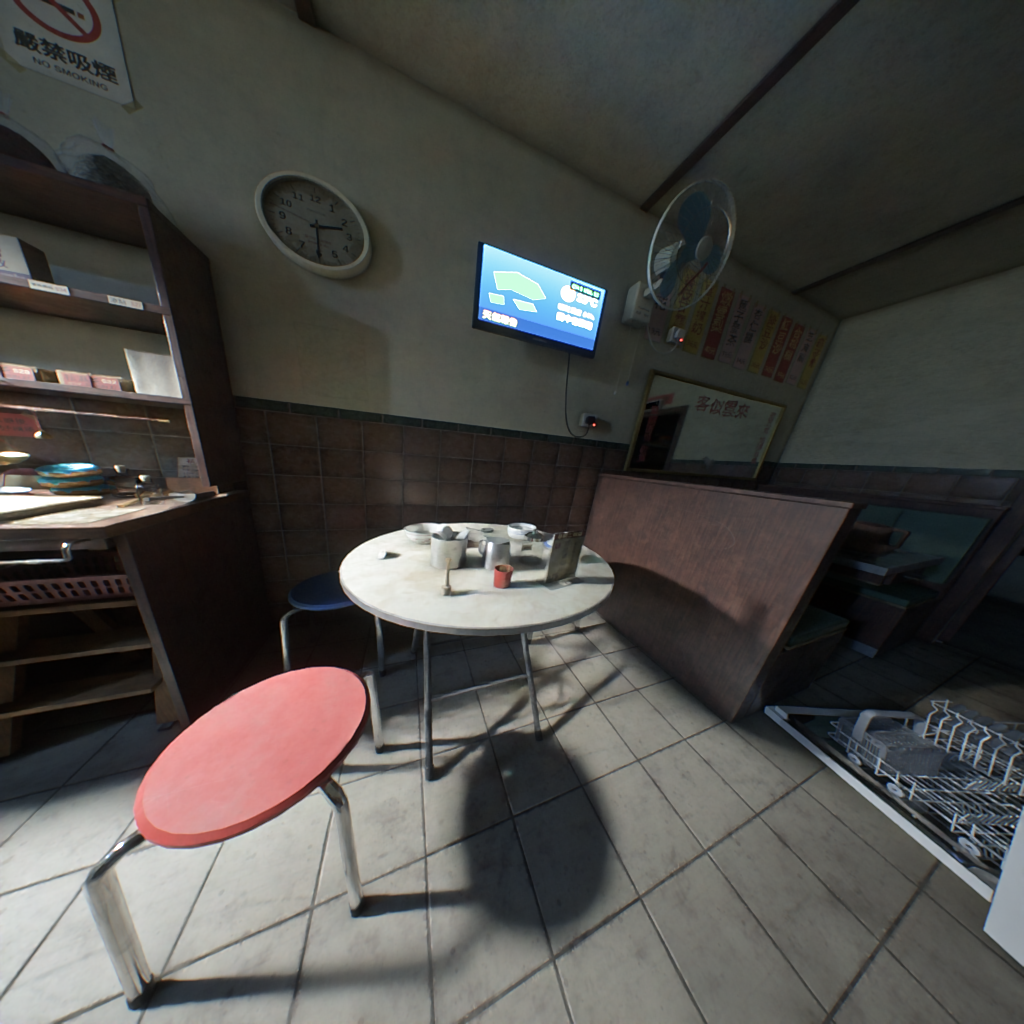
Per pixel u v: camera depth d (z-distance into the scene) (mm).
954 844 581
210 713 495
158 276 653
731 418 1791
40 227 693
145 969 396
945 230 1159
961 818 603
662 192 1094
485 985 437
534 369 1248
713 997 442
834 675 1210
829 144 904
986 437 1389
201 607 794
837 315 1812
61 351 769
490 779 717
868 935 515
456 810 649
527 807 665
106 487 773
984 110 796
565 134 934
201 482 883
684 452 1746
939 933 524
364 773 708
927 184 999
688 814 676
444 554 661
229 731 468
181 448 924
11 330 729
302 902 502
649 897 540
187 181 746
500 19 700
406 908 504
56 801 610
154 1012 397
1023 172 939
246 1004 407
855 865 609
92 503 670
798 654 932
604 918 511
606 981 448
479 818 638
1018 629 1775
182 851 551
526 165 989
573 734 853
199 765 416
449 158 912
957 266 1347
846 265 1395
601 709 949
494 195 986
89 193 591
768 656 838
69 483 710
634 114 867
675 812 678
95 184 581
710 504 999
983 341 1399
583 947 478
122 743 732
